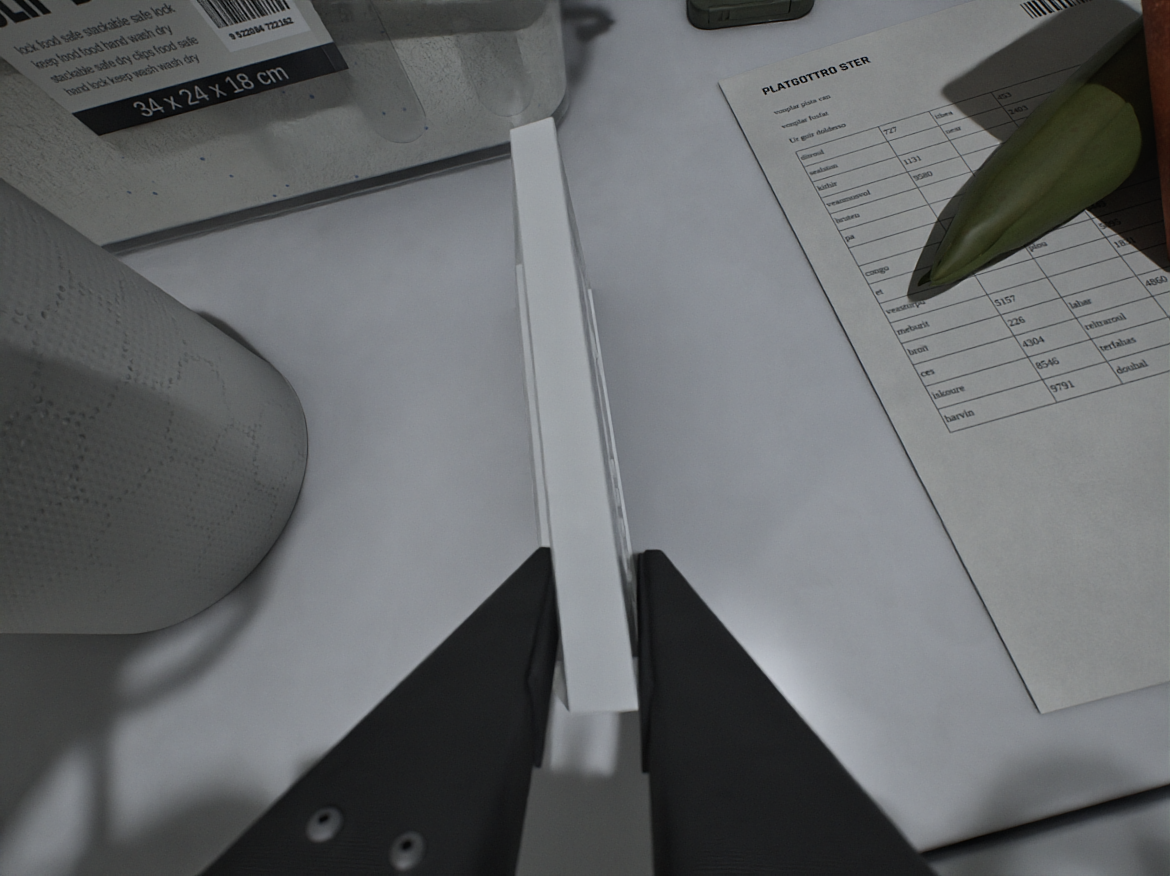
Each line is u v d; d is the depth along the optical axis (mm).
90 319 118
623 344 185
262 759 154
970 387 162
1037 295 169
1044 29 206
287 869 51
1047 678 134
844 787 59
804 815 56
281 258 221
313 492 182
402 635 161
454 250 210
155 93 172
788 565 153
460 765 61
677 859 53
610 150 217
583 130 223
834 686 141
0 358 100
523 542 166
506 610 89
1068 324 165
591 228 204
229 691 162
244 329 211
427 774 60
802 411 168
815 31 224
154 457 131
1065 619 138
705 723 67
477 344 193
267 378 181
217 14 155
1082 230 175
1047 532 145
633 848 135
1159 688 131
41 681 172
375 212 223
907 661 141
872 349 171
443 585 165
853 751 135
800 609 148
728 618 150
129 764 159
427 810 56
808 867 51
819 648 144
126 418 124
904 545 150
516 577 99
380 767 61
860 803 57
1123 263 169
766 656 146
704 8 226
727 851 52
